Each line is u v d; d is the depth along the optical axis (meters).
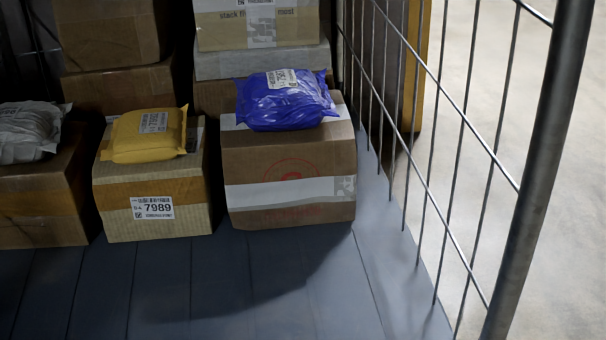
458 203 1.146
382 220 0.813
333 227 0.804
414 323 0.652
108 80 0.824
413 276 0.717
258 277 0.725
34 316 0.666
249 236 0.792
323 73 0.816
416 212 1.127
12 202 0.720
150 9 0.782
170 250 0.771
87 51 0.806
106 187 0.727
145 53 0.819
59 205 0.731
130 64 0.827
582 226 1.067
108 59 0.817
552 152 0.365
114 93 0.837
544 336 0.849
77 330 0.649
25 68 1.160
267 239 0.786
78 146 0.763
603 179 1.196
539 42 1.877
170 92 0.849
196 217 0.774
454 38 1.902
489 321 0.477
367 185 0.885
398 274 0.722
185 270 0.736
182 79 0.944
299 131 0.756
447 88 1.582
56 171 0.710
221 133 0.753
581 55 0.326
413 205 1.146
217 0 0.800
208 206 0.769
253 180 0.750
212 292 0.704
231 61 0.841
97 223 0.822
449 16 2.093
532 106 1.486
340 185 0.773
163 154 0.727
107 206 0.745
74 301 0.689
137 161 0.727
